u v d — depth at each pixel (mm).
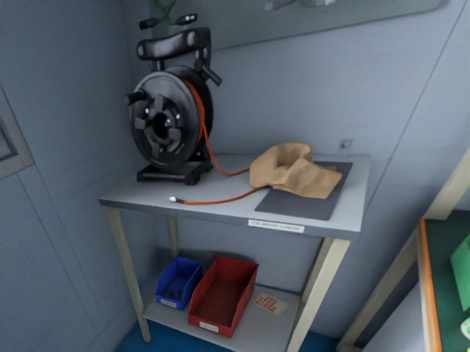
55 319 971
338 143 770
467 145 646
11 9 584
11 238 737
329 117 742
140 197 777
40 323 916
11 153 699
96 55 797
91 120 850
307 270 1095
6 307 787
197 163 913
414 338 670
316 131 778
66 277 957
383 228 854
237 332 1072
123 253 971
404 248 775
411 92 636
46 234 831
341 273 1028
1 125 652
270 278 1220
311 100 738
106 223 1055
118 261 1199
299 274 1127
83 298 1069
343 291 1074
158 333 1440
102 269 1118
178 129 686
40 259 839
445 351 431
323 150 799
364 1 575
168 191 777
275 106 788
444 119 638
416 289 751
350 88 684
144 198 767
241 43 722
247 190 702
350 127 734
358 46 631
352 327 1037
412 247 751
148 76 663
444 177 704
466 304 476
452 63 579
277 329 1053
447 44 567
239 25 701
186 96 650
